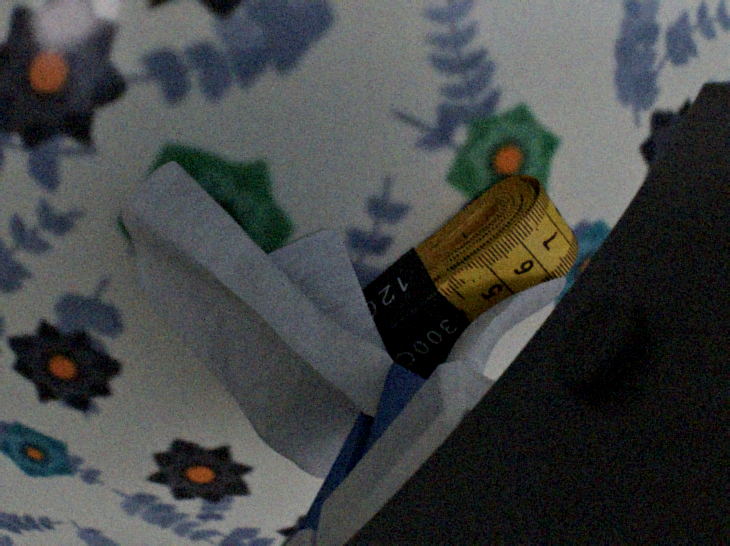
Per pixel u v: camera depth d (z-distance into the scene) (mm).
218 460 178
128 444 166
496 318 119
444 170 138
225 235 105
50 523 184
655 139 147
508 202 134
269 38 111
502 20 119
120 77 107
